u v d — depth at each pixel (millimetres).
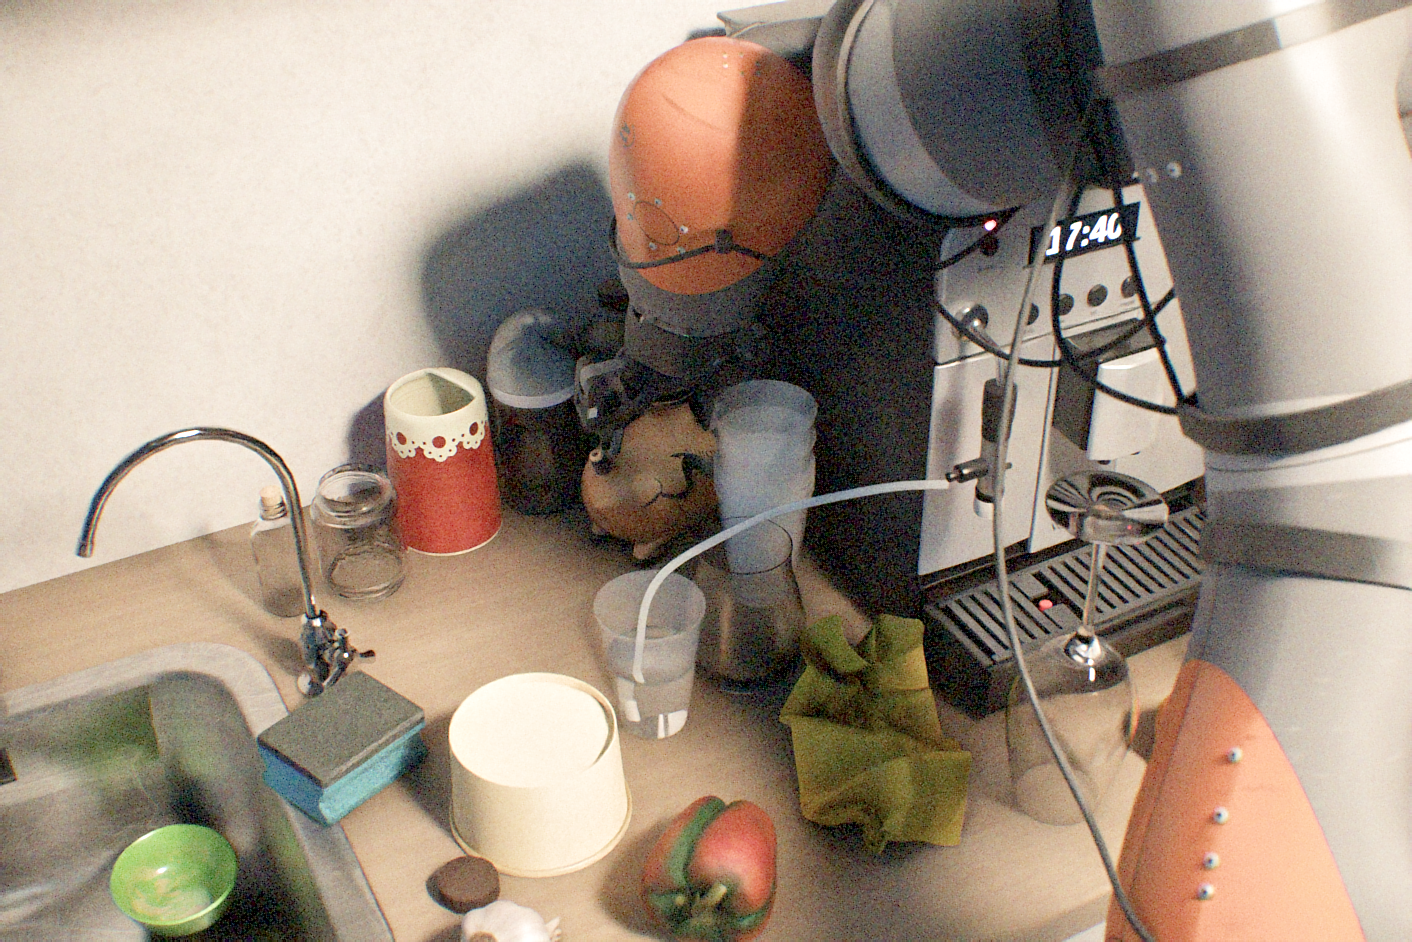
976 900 978
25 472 1183
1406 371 612
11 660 1156
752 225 943
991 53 756
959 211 835
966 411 1060
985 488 1035
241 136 1135
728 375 1209
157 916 1141
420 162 1213
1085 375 754
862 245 1072
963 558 1131
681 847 929
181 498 1260
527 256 1299
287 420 1271
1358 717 607
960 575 1151
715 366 1119
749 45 963
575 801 976
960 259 903
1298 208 608
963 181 800
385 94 1172
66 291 1129
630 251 1014
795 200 948
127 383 1189
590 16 1216
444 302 1284
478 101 1210
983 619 1117
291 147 1158
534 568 1249
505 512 1308
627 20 1232
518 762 988
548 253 1306
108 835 1179
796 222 969
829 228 1106
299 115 1148
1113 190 685
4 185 1068
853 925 964
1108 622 1112
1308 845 603
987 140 776
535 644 1176
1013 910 971
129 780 1170
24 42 1026
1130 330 806
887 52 787
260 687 1132
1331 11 591
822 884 991
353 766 1017
